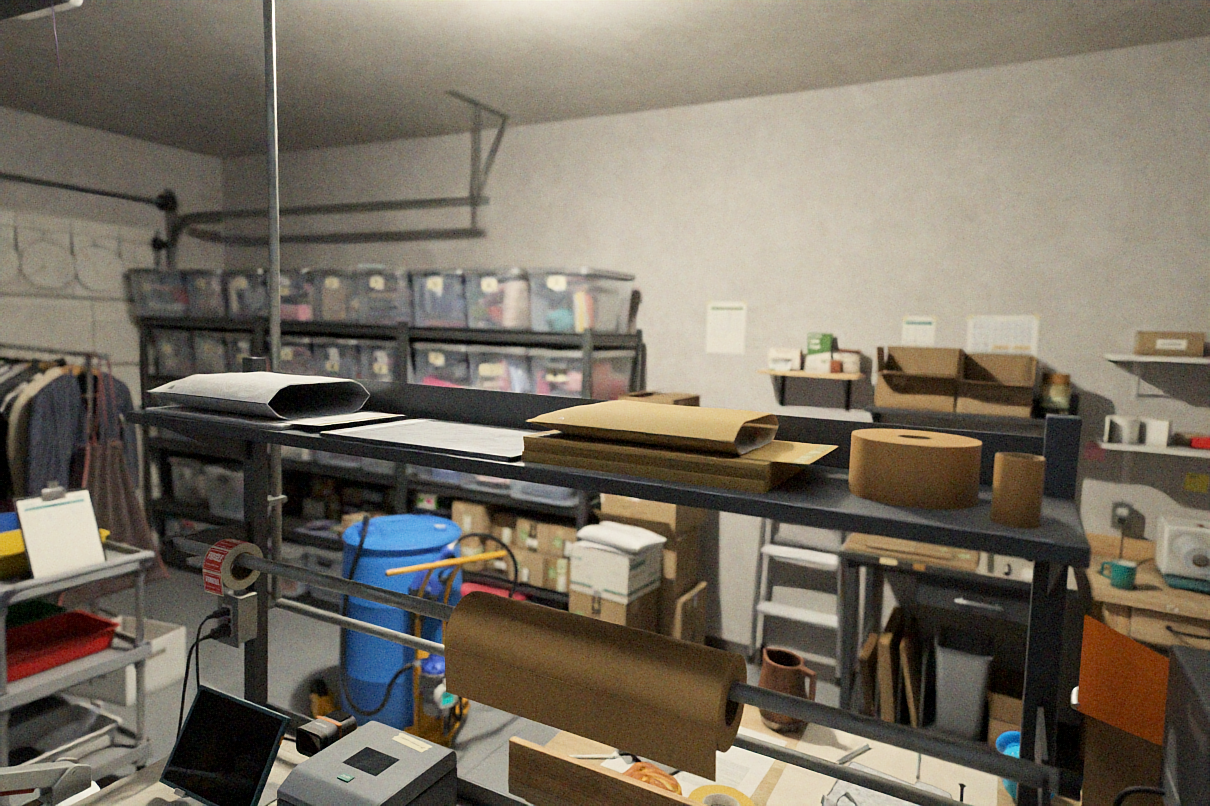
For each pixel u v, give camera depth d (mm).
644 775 1687
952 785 1778
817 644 4026
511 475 1050
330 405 1533
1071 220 3361
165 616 4634
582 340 3740
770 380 4047
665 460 970
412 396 1494
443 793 1359
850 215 3796
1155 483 3285
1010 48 3249
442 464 1108
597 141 4446
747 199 4040
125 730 3036
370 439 1192
